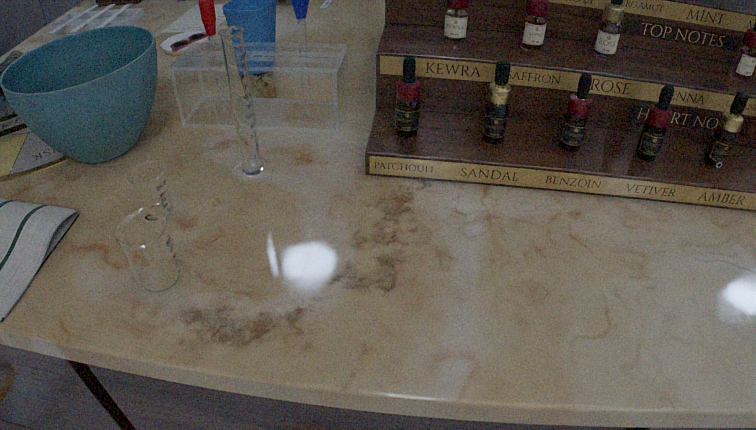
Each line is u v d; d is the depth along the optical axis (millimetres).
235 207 508
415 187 531
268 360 379
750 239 473
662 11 542
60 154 584
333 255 460
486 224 490
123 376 431
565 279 438
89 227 486
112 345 384
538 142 541
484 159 517
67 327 394
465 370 373
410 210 505
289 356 382
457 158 517
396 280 439
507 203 513
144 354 379
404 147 531
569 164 513
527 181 522
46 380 475
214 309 414
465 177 529
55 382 474
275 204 511
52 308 409
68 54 580
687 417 343
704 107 524
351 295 427
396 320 408
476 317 409
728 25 536
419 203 512
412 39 570
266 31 653
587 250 464
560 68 526
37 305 410
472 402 354
